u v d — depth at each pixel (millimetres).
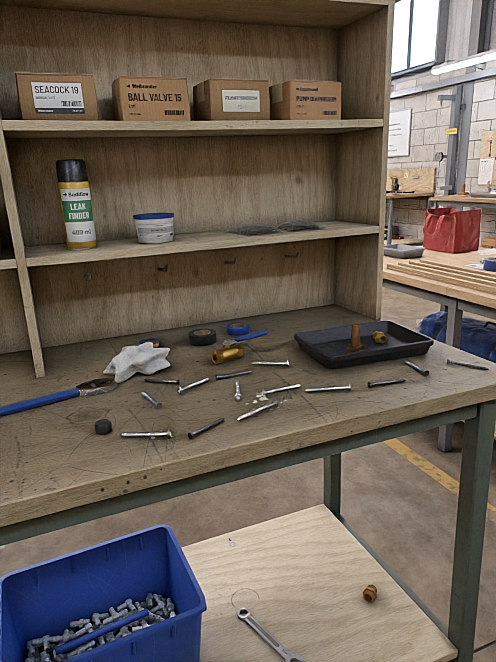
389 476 2303
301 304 1601
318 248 1573
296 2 1176
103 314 1376
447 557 1827
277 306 1571
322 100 1277
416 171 7489
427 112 7189
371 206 1398
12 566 1873
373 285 1441
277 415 920
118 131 1104
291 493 2210
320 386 1034
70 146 1244
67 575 1306
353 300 1544
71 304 1338
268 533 1675
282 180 1472
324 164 1509
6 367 1213
